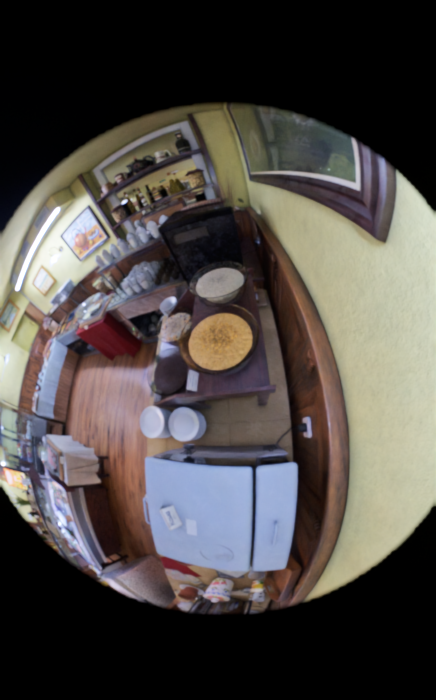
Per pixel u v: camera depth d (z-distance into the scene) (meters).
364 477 0.171
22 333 1.387
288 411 0.739
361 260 0.173
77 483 0.827
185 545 0.208
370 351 0.211
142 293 1.329
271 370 0.850
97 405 1.944
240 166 0.662
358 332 0.245
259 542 0.194
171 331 0.886
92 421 1.844
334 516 0.183
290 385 0.845
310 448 0.497
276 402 0.773
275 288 0.913
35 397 1.423
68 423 1.956
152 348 2.113
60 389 2.011
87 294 1.892
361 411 0.240
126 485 1.338
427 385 0.072
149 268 1.309
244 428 0.754
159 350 1.083
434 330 0.056
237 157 0.561
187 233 0.710
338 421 0.298
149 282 1.281
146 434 0.698
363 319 0.220
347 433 0.278
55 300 1.507
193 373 0.556
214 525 0.239
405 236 0.051
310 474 0.453
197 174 0.720
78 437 1.775
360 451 0.216
